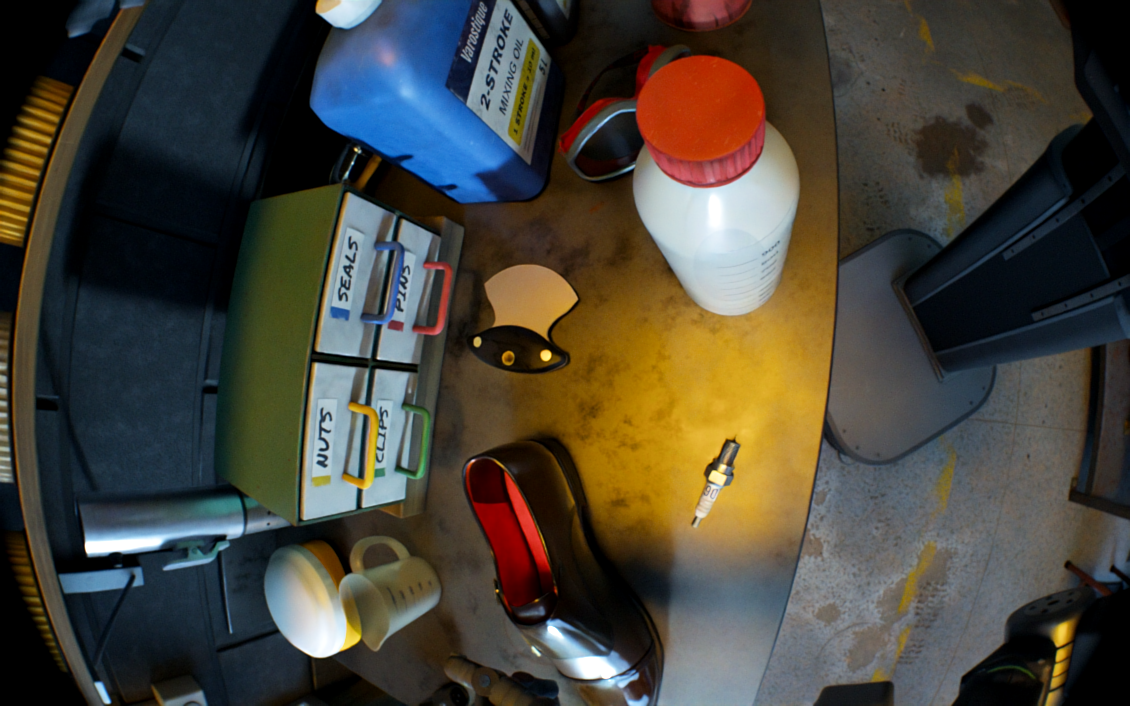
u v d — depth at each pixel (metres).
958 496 0.924
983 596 0.838
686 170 0.173
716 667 0.342
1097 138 0.176
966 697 0.137
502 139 0.363
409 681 0.459
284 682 0.567
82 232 0.293
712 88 0.161
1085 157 0.206
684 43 0.413
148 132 0.344
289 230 0.338
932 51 1.013
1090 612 0.123
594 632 0.311
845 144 1.127
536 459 0.355
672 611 0.364
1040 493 0.808
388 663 0.472
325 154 0.588
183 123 0.386
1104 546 0.635
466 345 0.467
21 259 0.212
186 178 0.411
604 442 0.404
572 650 0.311
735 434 0.364
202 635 0.437
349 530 0.508
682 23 0.405
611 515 0.395
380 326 0.378
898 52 1.062
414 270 0.406
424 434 0.397
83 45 0.204
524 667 0.408
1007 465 0.871
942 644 0.863
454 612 0.443
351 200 0.325
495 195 0.446
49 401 0.266
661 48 0.398
